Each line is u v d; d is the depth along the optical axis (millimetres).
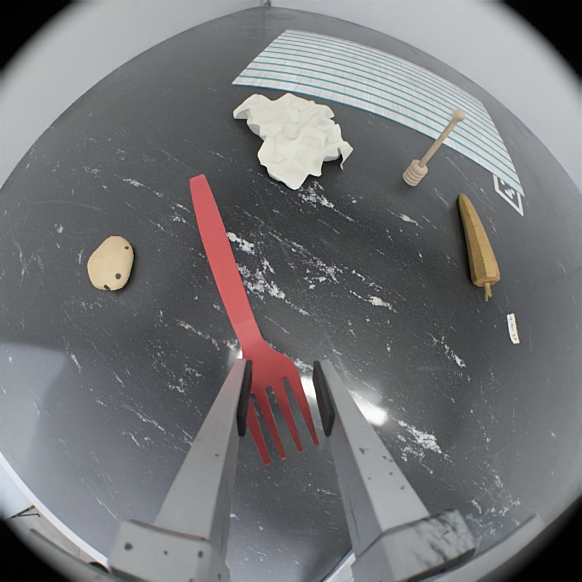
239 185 215
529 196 281
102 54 220
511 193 270
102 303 177
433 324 200
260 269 197
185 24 319
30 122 184
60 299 172
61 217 192
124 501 134
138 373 168
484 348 200
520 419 183
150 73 267
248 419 83
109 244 174
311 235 208
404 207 227
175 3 238
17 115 148
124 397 161
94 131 226
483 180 263
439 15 268
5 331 152
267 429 168
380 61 329
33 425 135
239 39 314
